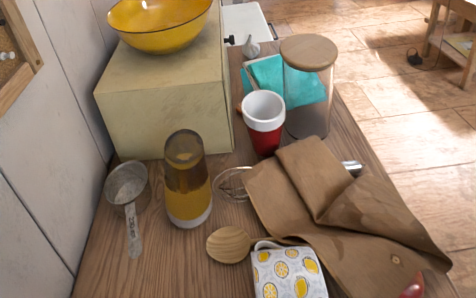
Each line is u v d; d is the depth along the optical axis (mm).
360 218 418
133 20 687
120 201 532
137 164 549
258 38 1294
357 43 2337
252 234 460
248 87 765
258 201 476
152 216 503
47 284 379
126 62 596
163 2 731
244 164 571
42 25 448
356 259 364
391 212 415
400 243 398
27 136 382
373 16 2675
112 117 547
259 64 793
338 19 2707
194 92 522
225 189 490
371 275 345
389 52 2183
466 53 1828
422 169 1374
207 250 440
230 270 421
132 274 431
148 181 523
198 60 572
